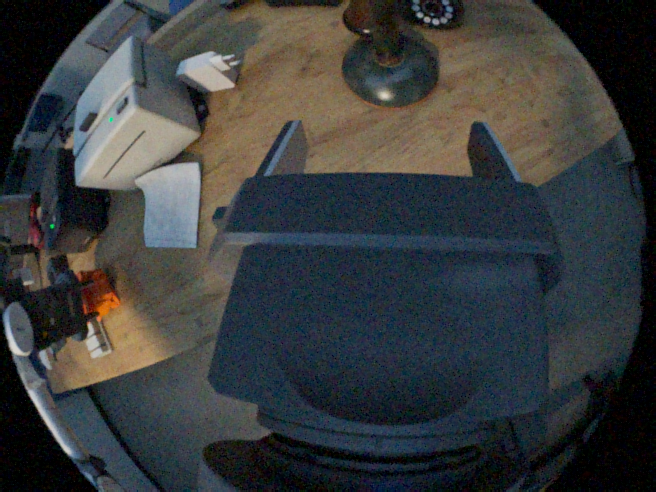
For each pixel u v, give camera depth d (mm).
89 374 537
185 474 1723
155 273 415
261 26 346
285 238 71
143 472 1887
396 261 64
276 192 79
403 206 69
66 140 952
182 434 1632
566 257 975
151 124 283
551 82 240
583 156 240
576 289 959
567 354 973
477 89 279
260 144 355
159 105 282
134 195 422
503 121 275
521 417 1047
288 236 70
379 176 76
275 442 53
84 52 930
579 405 907
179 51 389
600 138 220
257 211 76
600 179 862
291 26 334
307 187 78
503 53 259
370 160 322
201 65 291
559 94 239
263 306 63
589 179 894
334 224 69
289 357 56
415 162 309
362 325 57
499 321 51
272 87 346
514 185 66
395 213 68
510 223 60
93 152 260
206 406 1524
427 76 272
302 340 58
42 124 1063
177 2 908
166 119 294
